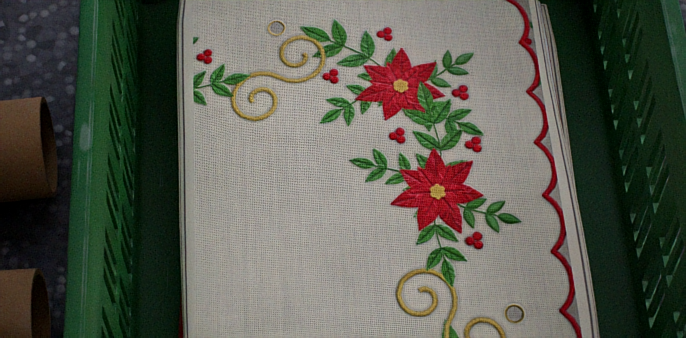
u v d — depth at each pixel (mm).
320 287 758
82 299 644
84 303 643
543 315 748
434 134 805
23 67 915
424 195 785
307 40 839
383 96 818
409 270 762
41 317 821
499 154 798
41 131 876
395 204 782
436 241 770
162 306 816
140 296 818
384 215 779
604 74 870
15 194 836
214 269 766
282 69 828
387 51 834
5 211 862
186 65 834
